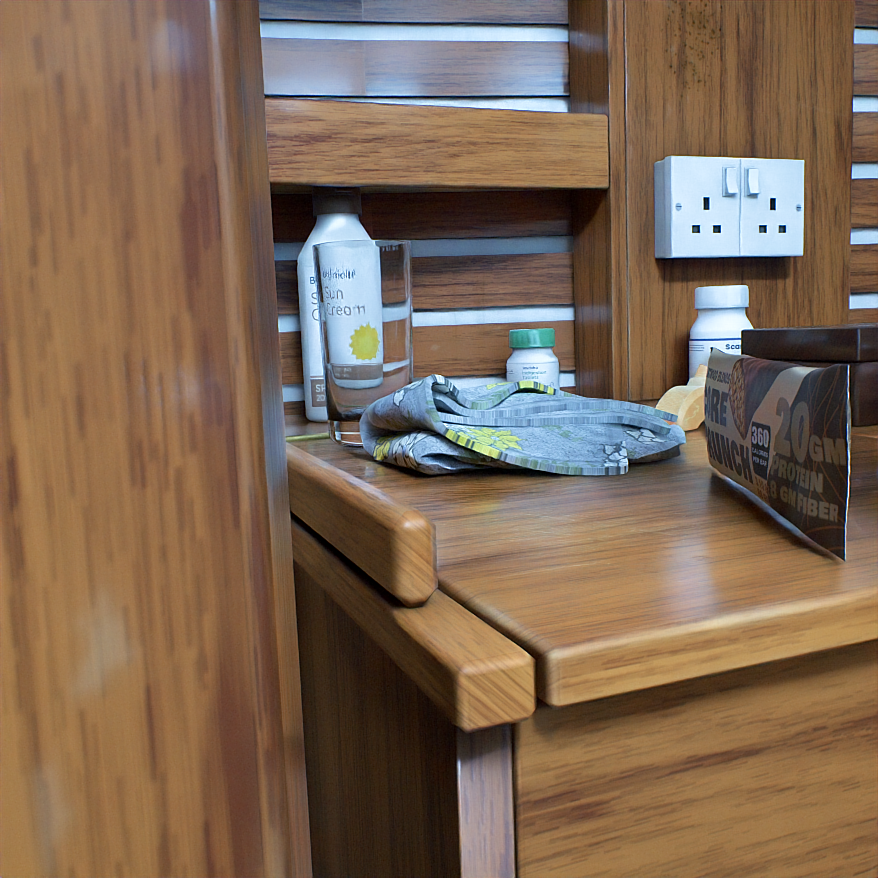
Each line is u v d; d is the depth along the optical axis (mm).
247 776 94
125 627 92
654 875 255
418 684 239
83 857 95
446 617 248
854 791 280
